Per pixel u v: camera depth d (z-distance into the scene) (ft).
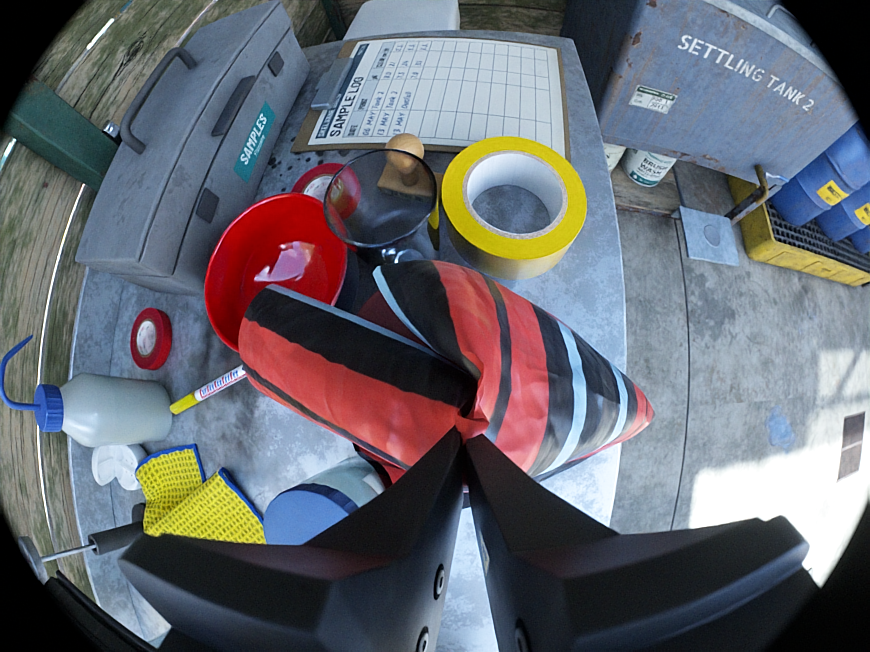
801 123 1.336
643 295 3.784
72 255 0.976
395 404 0.360
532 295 0.956
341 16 3.098
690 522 3.114
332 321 0.483
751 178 2.324
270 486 0.922
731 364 3.453
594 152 1.028
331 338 0.455
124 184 0.707
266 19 0.831
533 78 1.102
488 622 0.771
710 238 3.117
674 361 3.582
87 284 0.937
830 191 2.028
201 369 1.020
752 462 3.118
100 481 0.773
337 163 1.053
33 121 0.487
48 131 0.581
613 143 2.566
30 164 0.614
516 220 1.004
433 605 0.168
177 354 1.044
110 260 0.655
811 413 3.035
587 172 1.014
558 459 0.440
